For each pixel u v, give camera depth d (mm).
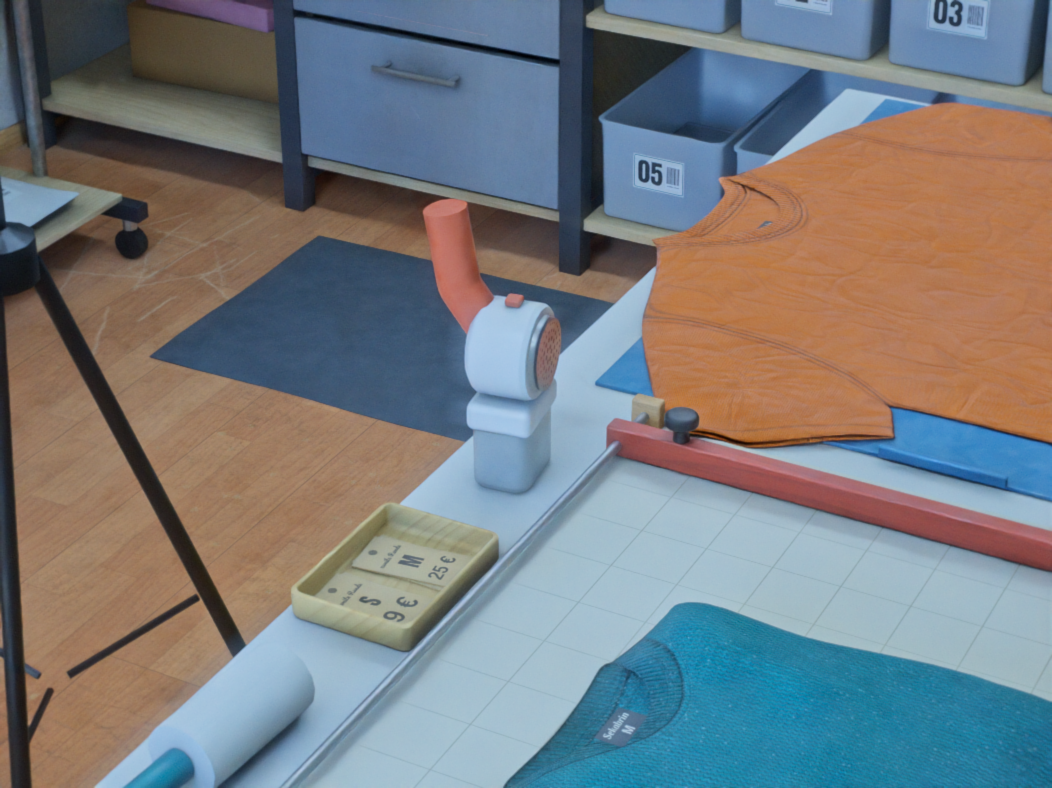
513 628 1488
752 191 2109
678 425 1630
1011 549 1547
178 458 3201
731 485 1637
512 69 3582
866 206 2068
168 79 4174
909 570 1547
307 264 3733
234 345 3484
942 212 2056
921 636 1480
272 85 4073
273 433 3261
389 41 3672
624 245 3803
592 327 1880
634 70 3804
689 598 1518
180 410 3320
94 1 4296
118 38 4390
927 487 1659
